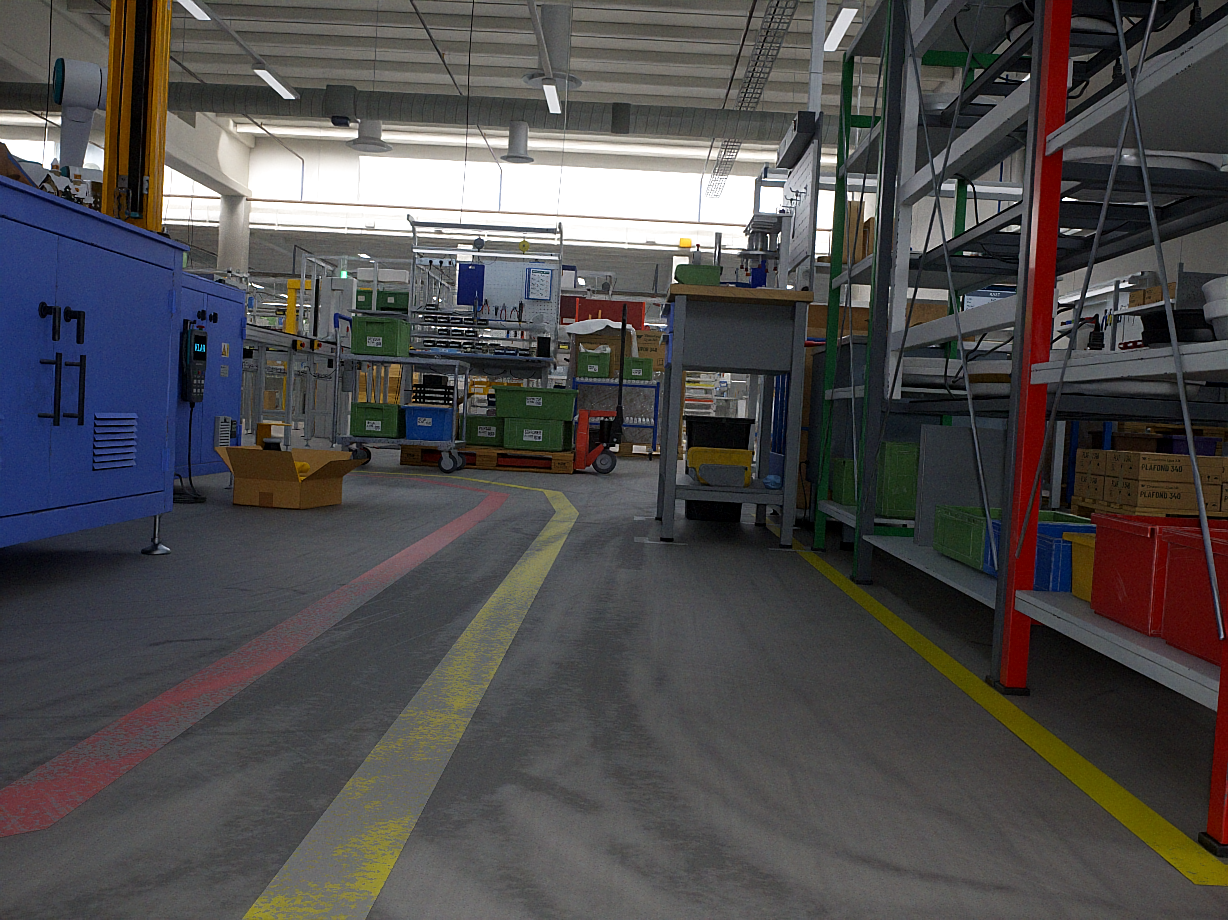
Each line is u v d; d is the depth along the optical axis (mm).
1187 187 2044
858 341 4148
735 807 1345
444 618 2434
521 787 1374
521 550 3677
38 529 2441
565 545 3882
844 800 1391
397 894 1053
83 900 999
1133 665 1520
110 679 1764
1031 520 1995
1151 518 1765
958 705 1908
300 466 4645
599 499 6032
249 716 1608
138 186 3008
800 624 2603
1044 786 1487
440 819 1252
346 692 1772
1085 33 2540
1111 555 1709
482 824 1244
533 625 2412
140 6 2987
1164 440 7175
